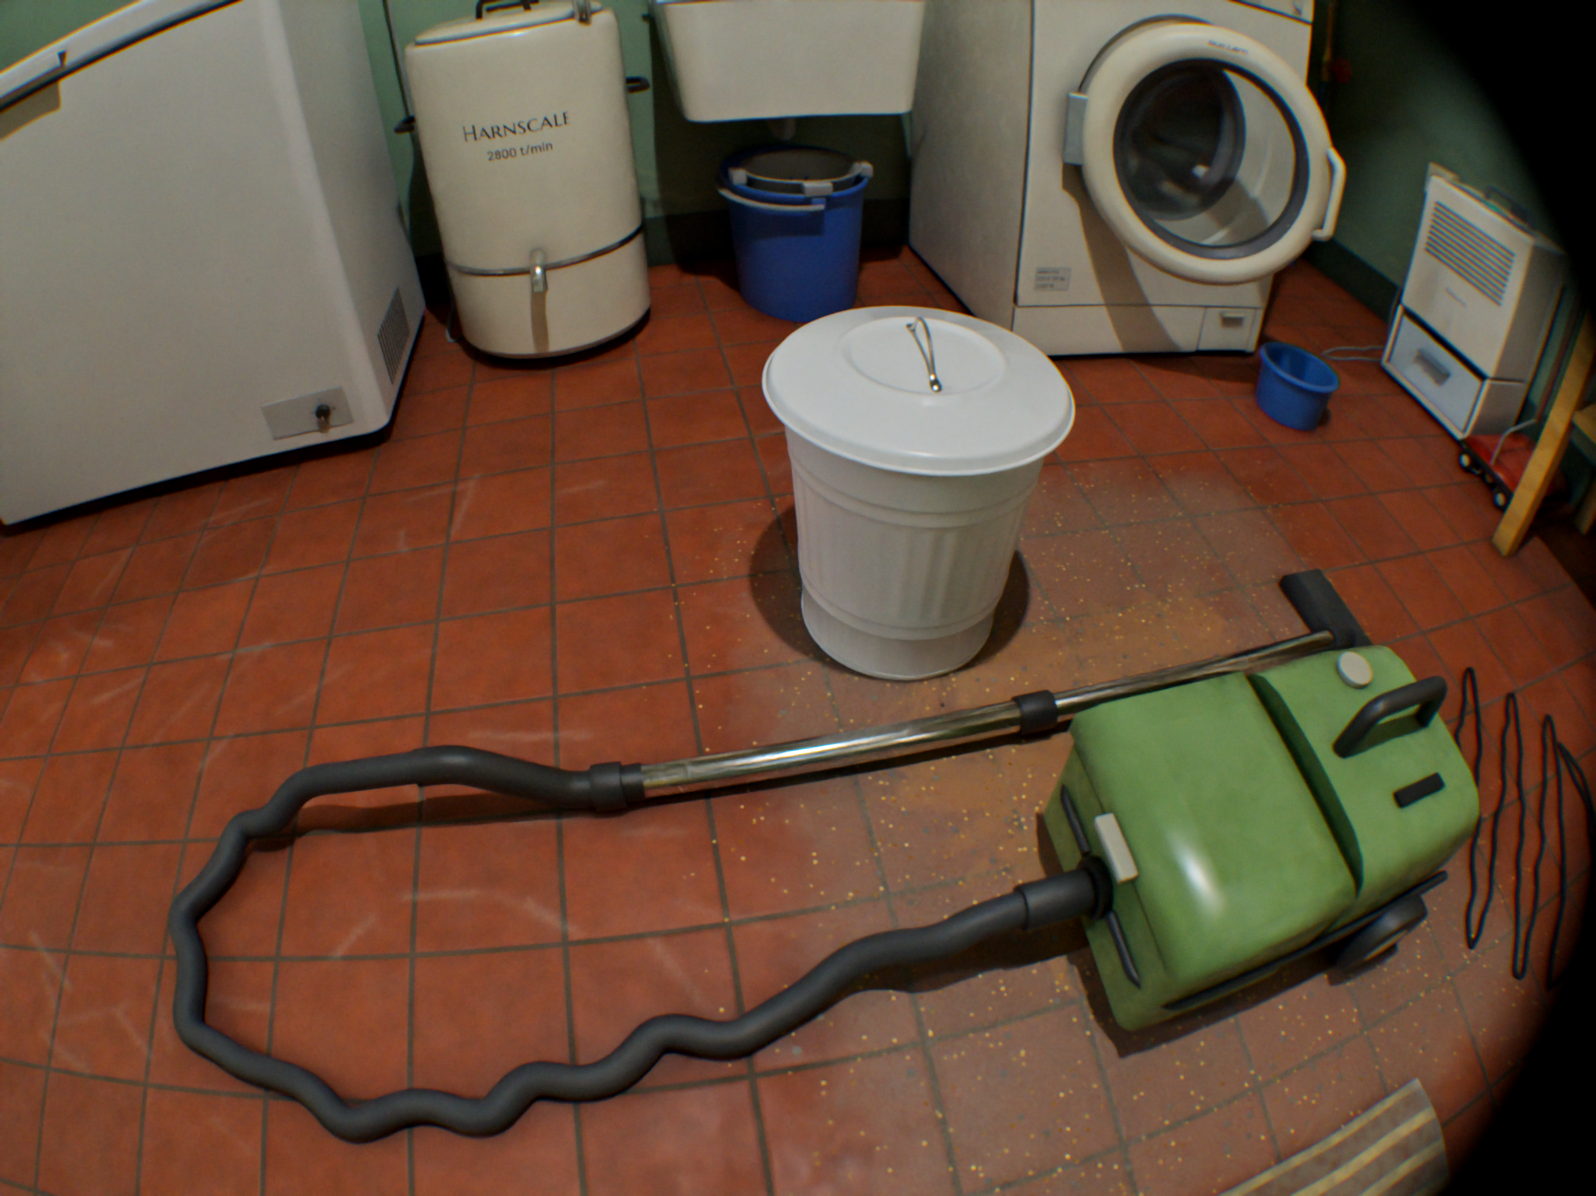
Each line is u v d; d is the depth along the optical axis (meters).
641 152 1.606
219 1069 0.659
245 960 0.746
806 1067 0.649
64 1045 0.659
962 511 0.744
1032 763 0.840
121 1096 0.626
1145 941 0.556
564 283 1.370
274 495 1.317
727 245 1.777
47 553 1.300
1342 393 1.314
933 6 1.272
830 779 0.856
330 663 1.033
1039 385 0.747
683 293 1.681
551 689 0.974
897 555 0.800
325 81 1.056
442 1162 0.603
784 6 1.118
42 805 0.892
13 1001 0.690
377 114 1.350
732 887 0.781
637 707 0.945
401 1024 0.699
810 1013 0.660
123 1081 0.638
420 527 1.209
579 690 0.969
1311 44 1.359
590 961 0.739
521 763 0.814
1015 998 0.666
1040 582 1.022
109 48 0.799
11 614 1.186
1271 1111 0.529
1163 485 1.139
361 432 1.331
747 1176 0.585
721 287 1.689
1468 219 0.971
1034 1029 0.642
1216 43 0.847
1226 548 1.034
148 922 0.775
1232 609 0.955
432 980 0.731
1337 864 0.496
